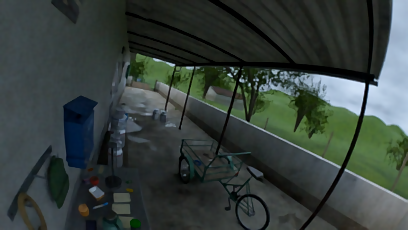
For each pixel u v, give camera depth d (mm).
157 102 9810
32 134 273
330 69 1396
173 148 3839
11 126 156
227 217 1807
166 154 3406
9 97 145
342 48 953
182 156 2742
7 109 138
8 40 96
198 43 2938
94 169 1050
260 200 1521
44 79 336
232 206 2086
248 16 1313
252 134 3901
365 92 937
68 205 503
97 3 629
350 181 1414
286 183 2660
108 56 1631
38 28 209
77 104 689
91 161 1338
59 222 324
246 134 4099
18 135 188
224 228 1571
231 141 4604
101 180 965
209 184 2634
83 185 806
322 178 1963
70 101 660
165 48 4151
